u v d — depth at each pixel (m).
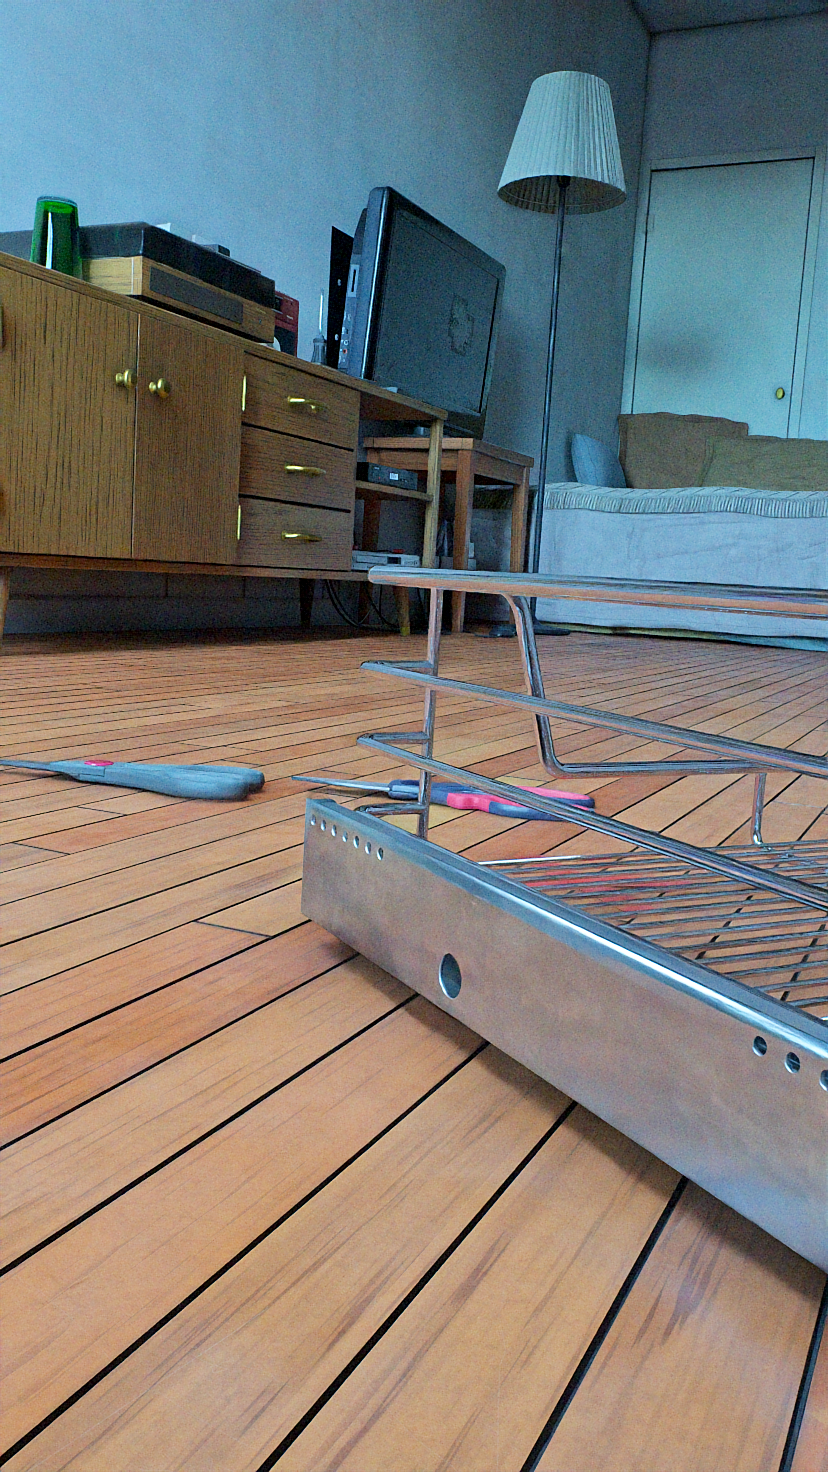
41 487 1.773
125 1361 0.240
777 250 5.388
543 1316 0.263
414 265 3.358
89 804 0.773
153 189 2.561
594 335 5.267
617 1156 0.339
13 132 2.200
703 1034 0.295
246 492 2.280
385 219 3.172
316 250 3.165
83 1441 0.218
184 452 2.070
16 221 2.229
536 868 0.570
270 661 2.003
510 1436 0.226
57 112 2.291
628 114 5.358
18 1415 0.224
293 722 1.239
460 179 3.896
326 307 3.241
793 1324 0.265
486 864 0.574
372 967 0.487
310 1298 0.264
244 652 2.169
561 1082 0.347
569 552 3.833
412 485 2.970
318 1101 0.363
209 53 2.680
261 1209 0.300
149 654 2.000
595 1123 0.359
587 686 1.881
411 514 3.840
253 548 2.322
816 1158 0.264
